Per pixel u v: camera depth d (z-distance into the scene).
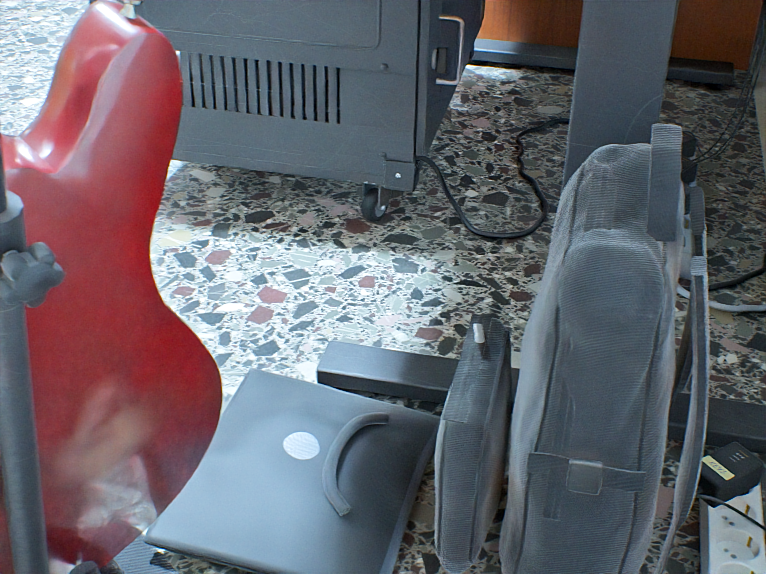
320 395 1.174
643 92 0.972
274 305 1.387
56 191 0.607
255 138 1.506
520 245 1.520
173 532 1.013
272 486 1.033
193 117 1.510
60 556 0.818
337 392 1.195
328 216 1.580
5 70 2.016
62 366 0.696
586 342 0.781
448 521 0.940
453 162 1.730
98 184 0.626
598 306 0.762
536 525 0.879
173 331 0.756
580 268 0.771
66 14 2.272
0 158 0.506
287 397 1.163
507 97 1.948
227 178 1.673
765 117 1.891
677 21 2.052
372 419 1.106
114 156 0.622
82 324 0.686
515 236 1.531
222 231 1.539
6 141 0.599
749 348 1.325
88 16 0.600
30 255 0.519
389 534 1.016
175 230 1.540
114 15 0.596
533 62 2.038
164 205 1.600
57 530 0.796
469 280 1.443
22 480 0.650
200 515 1.022
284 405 1.139
